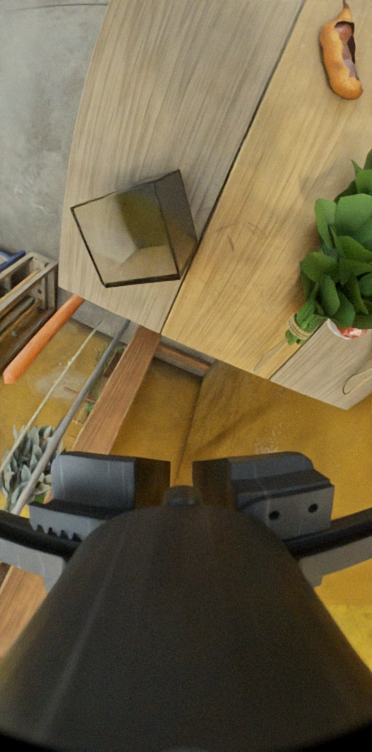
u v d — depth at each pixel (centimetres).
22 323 147.6
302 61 13.4
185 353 153.4
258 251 24.8
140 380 36.7
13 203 122.7
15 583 12.6
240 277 27.1
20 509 19.9
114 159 22.9
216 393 119.0
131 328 154.7
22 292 114.9
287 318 28.4
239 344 32.8
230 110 17.8
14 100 86.2
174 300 34.9
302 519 5.0
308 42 12.1
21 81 79.8
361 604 11.8
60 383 129.4
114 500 6.5
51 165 104.6
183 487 5.2
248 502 5.5
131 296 32.9
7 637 7.4
